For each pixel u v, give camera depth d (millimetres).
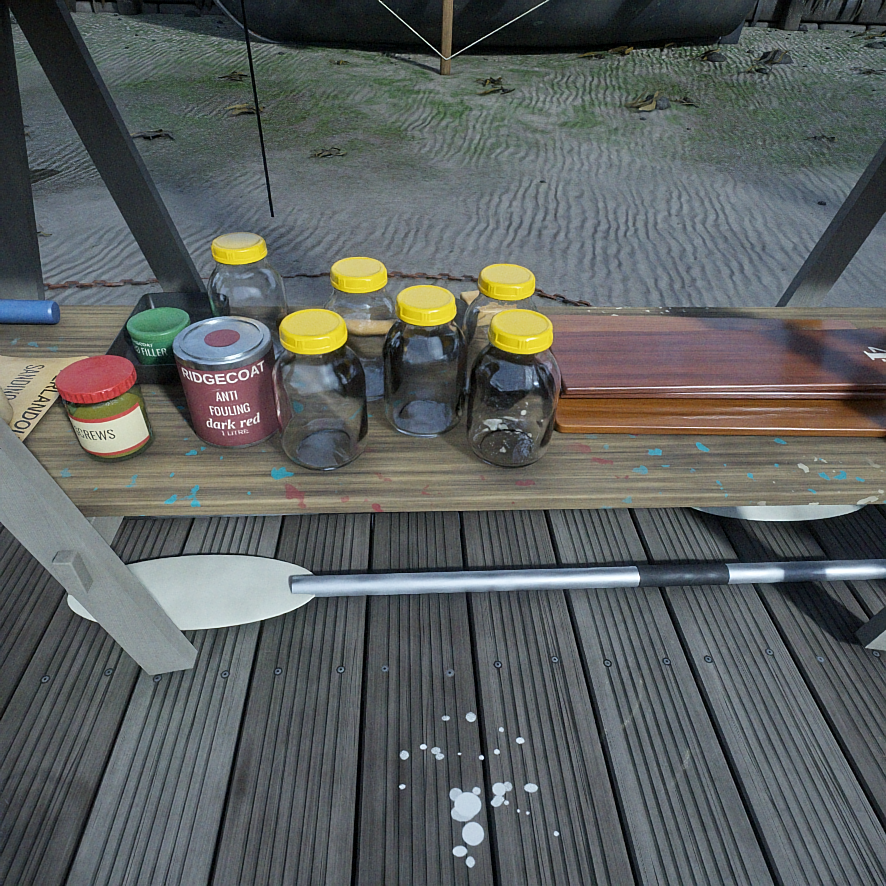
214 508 699
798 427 808
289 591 908
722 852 682
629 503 728
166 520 1035
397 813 702
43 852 662
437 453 768
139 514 699
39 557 666
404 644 868
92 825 684
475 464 754
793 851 684
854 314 1092
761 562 1003
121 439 720
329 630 882
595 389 815
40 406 807
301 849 672
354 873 865
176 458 747
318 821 693
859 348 913
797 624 914
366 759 746
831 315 1086
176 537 1007
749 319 1035
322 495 705
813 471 762
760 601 943
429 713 793
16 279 1029
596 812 709
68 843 670
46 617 887
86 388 680
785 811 715
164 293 1002
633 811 712
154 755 743
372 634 879
